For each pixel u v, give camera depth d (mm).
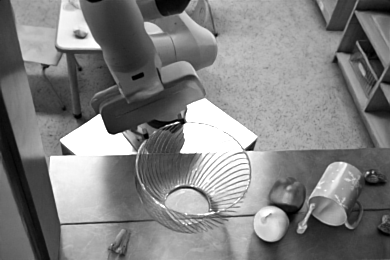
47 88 2557
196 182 1153
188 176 1162
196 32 1152
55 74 2633
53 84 2582
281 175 1196
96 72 2680
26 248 764
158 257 1015
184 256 1023
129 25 731
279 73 2847
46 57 2300
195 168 1181
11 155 646
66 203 1076
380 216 1147
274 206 1056
